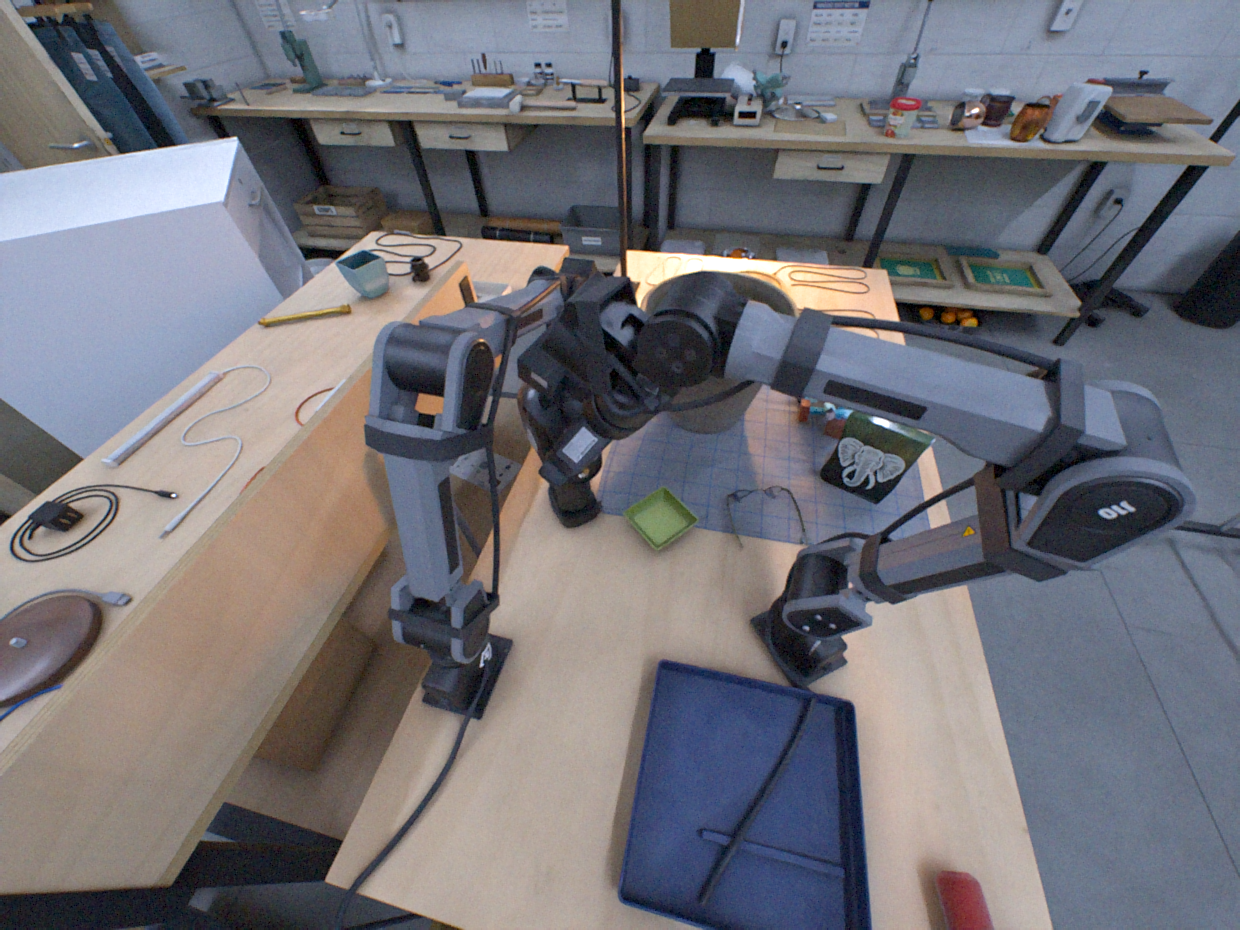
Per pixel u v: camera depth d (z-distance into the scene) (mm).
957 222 2630
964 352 2363
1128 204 2400
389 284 1259
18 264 1228
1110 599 1520
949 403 284
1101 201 2416
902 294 2395
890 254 2622
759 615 632
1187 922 1040
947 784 512
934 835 485
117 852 440
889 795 508
